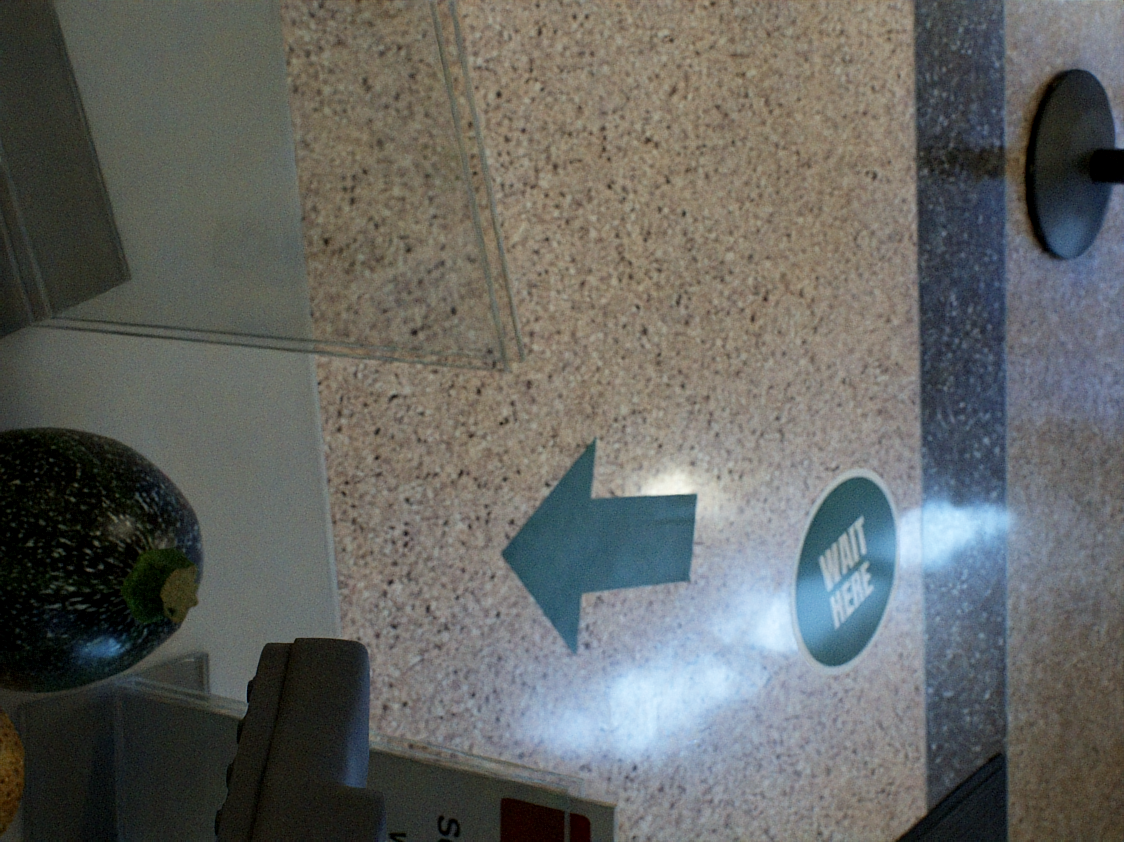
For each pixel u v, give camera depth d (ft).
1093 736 12.305
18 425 2.357
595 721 7.899
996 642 10.958
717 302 8.275
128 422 2.493
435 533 6.969
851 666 9.602
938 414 10.061
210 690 2.660
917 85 9.482
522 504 7.355
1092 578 11.996
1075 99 10.740
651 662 8.178
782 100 8.509
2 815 2.254
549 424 7.433
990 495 10.677
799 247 8.763
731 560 8.597
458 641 7.141
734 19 8.137
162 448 2.543
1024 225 10.639
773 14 8.374
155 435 2.531
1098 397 11.750
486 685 7.302
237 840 0.634
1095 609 12.092
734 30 8.146
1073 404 11.457
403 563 6.849
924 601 10.173
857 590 9.564
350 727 0.708
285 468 2.727
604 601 7.855
